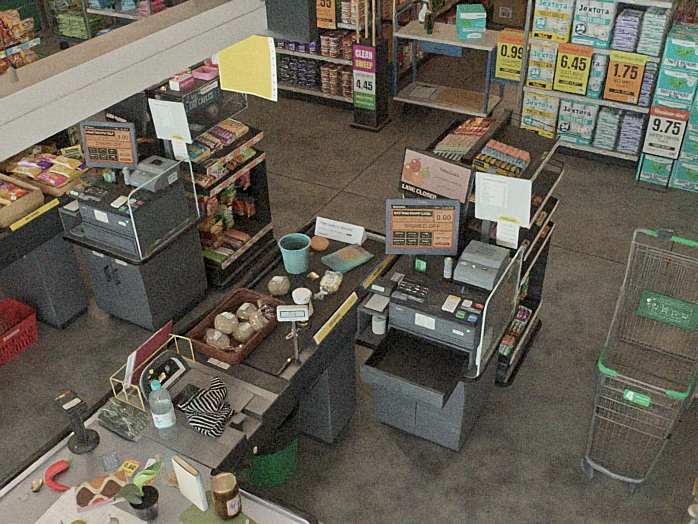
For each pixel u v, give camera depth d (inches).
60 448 108.30
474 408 145.96
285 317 115.20
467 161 136.14
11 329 169.72
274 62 89.78
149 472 94.45
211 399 112.48
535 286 175.14
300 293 126.30
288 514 97.21
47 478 102.38
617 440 139.44
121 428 109.25
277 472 139.57
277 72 308.55
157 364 116.70
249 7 80.25
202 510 98.79
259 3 81.66
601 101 241.29
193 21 72.77
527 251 142.86
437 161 135.41
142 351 112.74
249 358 123.73
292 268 142.89
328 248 151.16
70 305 181.77
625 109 248.02
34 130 59.21
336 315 130.41
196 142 181.77
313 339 124.73
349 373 146.22
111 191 164.32
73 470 104.83
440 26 275.97
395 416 147.76
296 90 300.64
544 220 154.36
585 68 236.27
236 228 207.89
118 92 66.39
